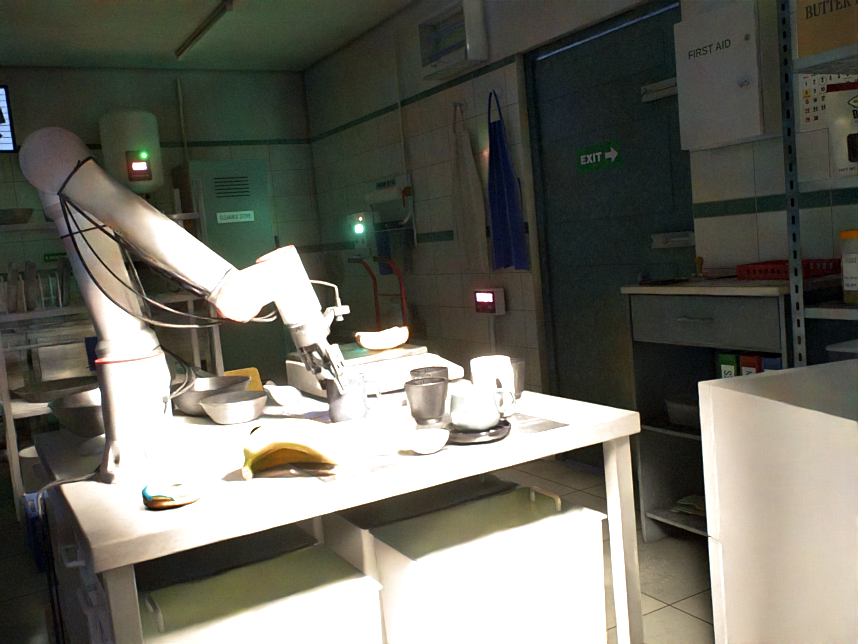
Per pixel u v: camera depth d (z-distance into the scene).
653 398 3.157
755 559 1.783
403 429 1.651
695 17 3.004
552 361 4.340
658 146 3.529
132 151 5.588
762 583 1.769
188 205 5.839
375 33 5.451
